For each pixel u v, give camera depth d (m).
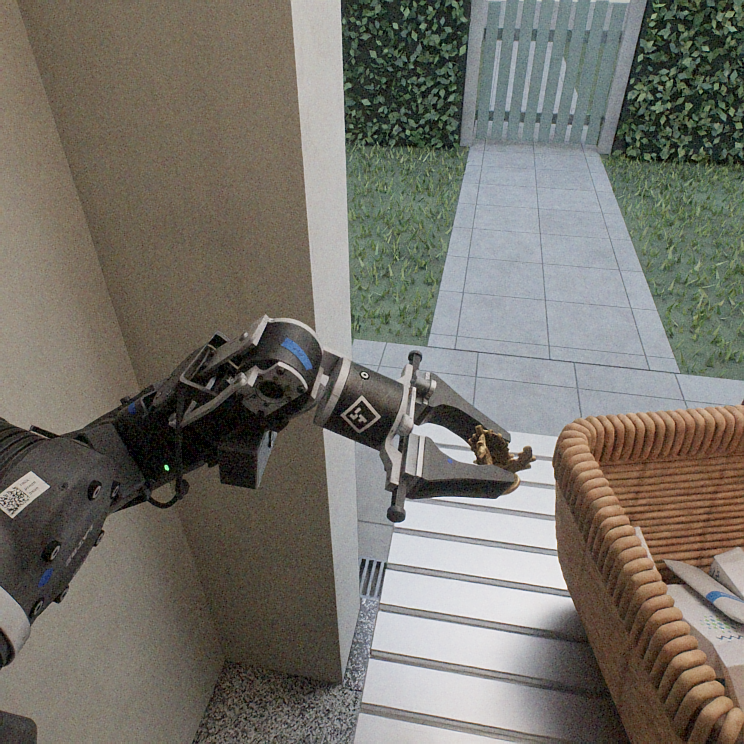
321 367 0.470
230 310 0.800
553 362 2.452
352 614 1.441
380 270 3.024
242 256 0.745
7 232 0.634
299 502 1.022
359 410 0.424
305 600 1.212
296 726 1.330
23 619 0.296
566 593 0.701
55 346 0.728
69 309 0.745
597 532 0.485
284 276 0.751
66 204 0.718
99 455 0.350
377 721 0.582
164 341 0.857
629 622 0.442
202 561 1.197
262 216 0.706
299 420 0.901
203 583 1.249
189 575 1.190
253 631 1.334
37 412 0.710
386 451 0.423
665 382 2.344
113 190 0.723
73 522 0.321
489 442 0.480
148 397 0.503
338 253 0.870
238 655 1.421
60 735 0.828
